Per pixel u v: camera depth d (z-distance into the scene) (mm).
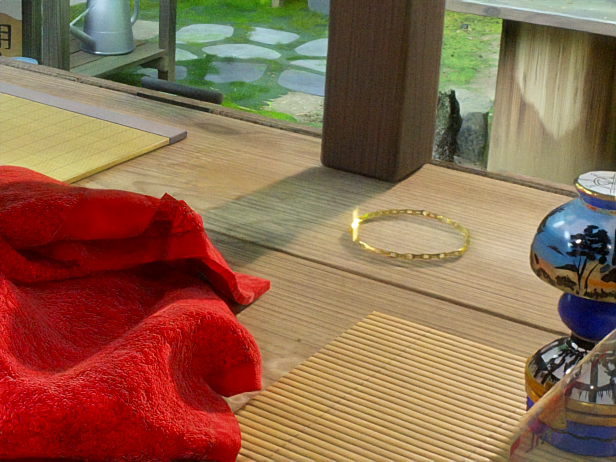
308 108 3672
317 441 516
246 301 630
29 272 589
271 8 4707
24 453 492
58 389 498
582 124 2727
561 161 2760
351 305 636
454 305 635
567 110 2726
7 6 3322
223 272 595
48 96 937
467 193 770
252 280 649
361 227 724
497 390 551
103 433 489
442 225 726
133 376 505
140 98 947
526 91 2765
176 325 534
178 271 629
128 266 607
